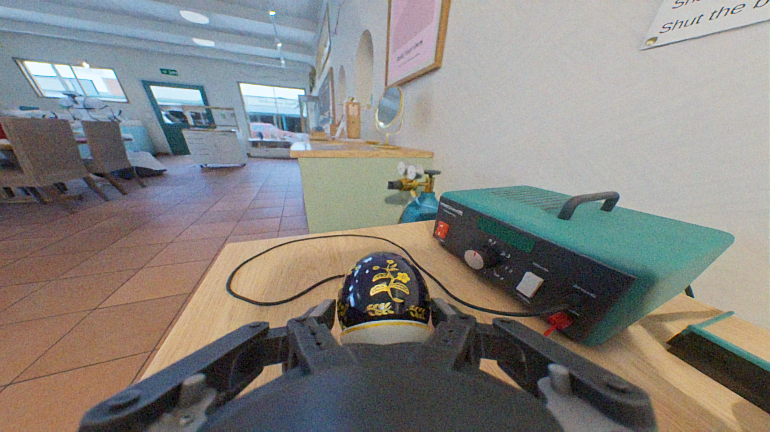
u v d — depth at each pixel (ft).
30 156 5.426
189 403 0.195
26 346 2.557
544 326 0.741
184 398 0.195
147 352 2.551
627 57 1.074
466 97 2.115
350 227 2.850
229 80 17.606
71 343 2.614
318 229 2.698
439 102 2.522
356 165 2.473
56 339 2.654
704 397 0.551
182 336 0.650
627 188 1.135
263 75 18.190
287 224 6.146
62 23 11.976
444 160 2.577
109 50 14.780
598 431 0.170
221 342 0.275
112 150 7.731
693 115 0.917
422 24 2.556
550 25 1.367
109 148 7.574
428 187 2.108
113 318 2.971
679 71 0.935
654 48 0.991
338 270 0.992
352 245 1.216
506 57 1.672
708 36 0.860
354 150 2.377
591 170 1.268
